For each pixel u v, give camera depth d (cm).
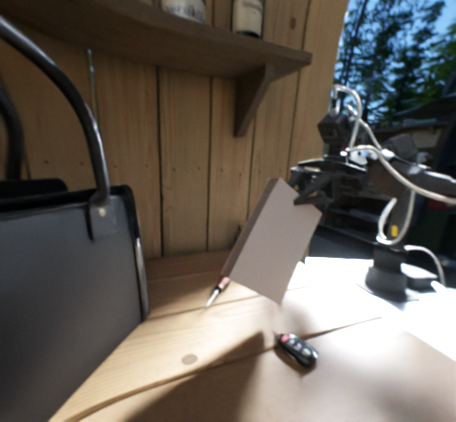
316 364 36.4
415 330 73.1
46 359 26.7
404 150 63.0
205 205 71.5
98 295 32.5
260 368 35.1
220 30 44.3
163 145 63.0
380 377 35.5
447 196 283.8
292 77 72.4
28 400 26.2
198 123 65.1
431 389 35.6
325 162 47.2
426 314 81.2
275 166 77.6
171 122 62.4
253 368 35.1
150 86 58.8
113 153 59.1
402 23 2072.4
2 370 23.7
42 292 25.5
